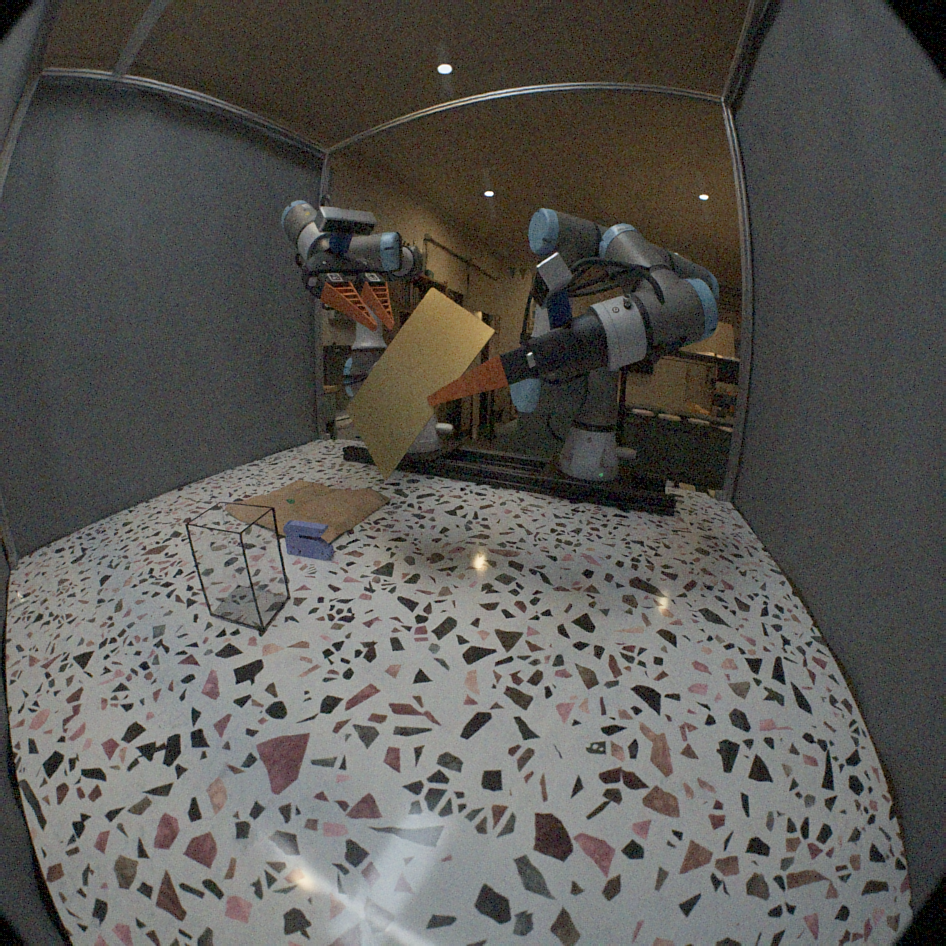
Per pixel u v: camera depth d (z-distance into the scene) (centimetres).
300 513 55.4
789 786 11.8
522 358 28.7
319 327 98.1
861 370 20.6
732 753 16.5
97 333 40.3
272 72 100.6
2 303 17.2
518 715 23.5
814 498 31.6
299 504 59.3
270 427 90.0
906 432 13.2
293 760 18.4
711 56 66.8
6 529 23.1
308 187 82.4
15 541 25.9
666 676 25.3
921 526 10.7
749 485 55.8
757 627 28.3
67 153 18.1
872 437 18.9
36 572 25.9
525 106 154.1
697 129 128.0
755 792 12.9
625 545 48.1
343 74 118.2
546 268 27.7
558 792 17.3
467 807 16.7
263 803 14.8
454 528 53.3
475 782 18.4
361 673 26.9
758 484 50.6
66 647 18.6
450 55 111.9
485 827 15.4
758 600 32.5
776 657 23.6
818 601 26.7
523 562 44.5
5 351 20.5
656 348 29.7
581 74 115.3
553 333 27.8
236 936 6.3
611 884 11.0
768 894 5.9
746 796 12.9
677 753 18.2
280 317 86.5
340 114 155.8
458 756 20.3
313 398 104.5
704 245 308.9
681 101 109.8
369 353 76.3
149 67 52.3
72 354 35.7
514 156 219.0
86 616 23.7
